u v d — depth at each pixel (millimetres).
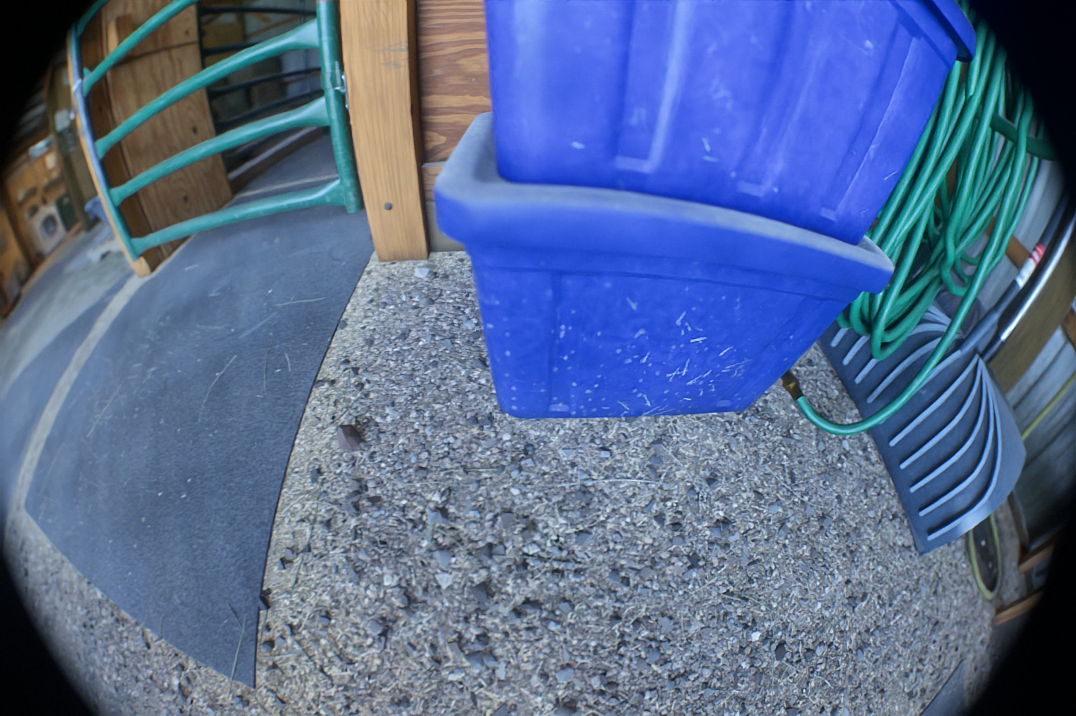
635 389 501
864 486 470
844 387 652
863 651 251
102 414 430
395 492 468
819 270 286
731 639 326
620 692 292
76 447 343
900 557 349
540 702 285
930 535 305
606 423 571
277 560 366
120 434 417
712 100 211
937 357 352
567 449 531
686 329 396
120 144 489
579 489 491
